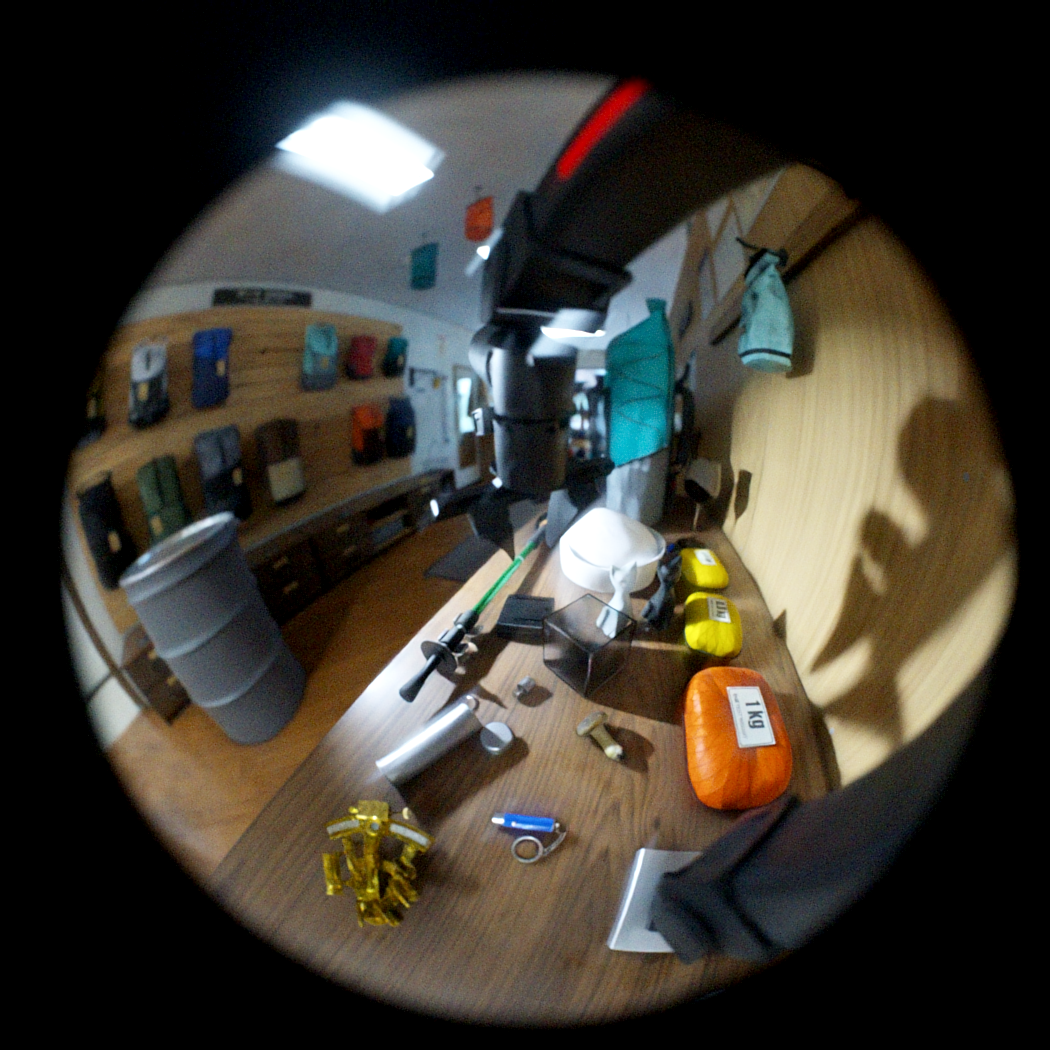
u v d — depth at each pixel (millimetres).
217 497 923
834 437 230
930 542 81
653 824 159
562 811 182
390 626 1463
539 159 452
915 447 89
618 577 355
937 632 61
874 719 107
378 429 2110
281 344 1149
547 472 204
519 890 113
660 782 196
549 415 170
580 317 143
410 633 1423
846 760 119
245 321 783
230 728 552
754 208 170
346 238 772
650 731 252
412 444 2567
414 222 851
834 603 229
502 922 84
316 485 1849
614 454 730
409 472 2942
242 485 1085
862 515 186
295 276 901
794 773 155
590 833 160
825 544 264
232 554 666
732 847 59
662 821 160
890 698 97
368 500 2176
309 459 1731
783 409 367
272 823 103
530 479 205
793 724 209
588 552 482
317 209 405
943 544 64
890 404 111
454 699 298
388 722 258
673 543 668
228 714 542
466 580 1906
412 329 2392
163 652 341
